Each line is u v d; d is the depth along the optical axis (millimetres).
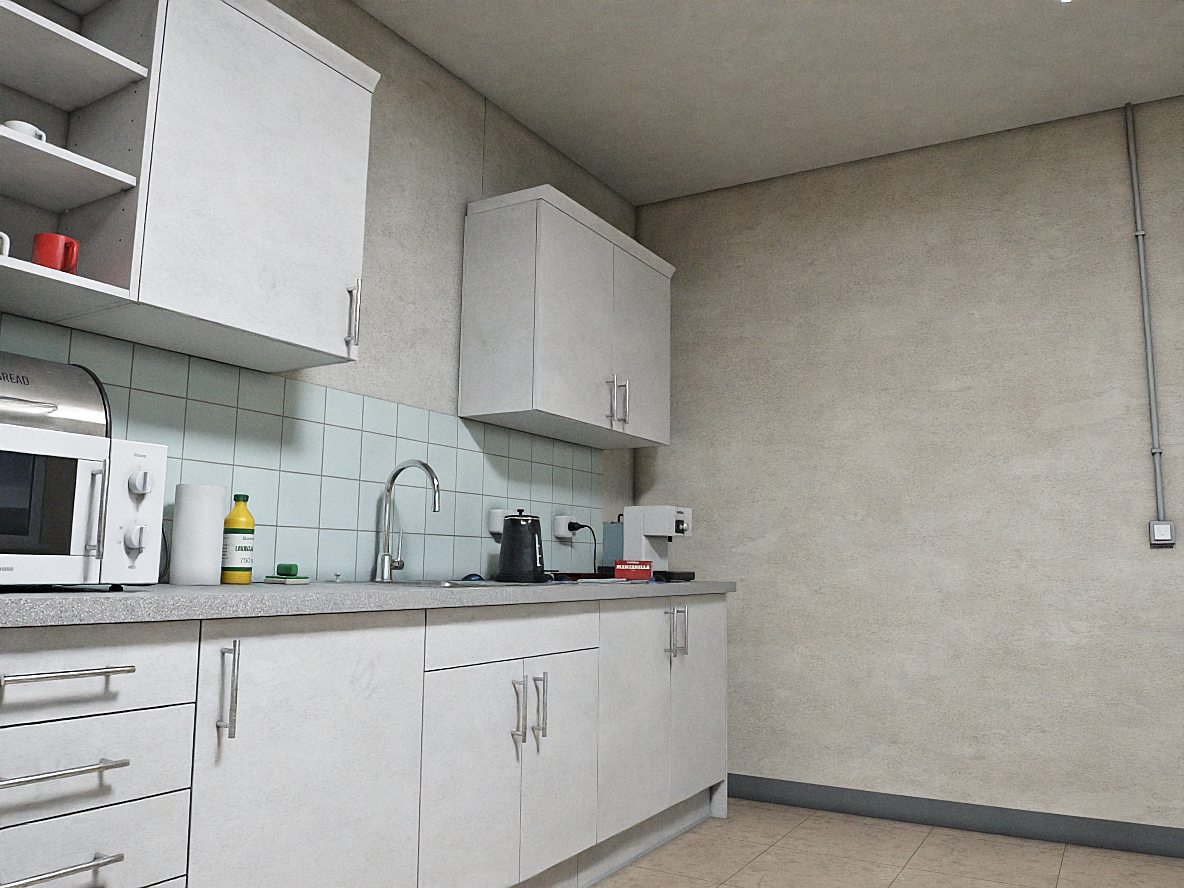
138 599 1418
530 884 2452
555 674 2502
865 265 3766
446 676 2108
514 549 2960
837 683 3616
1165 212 3213
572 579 3253
